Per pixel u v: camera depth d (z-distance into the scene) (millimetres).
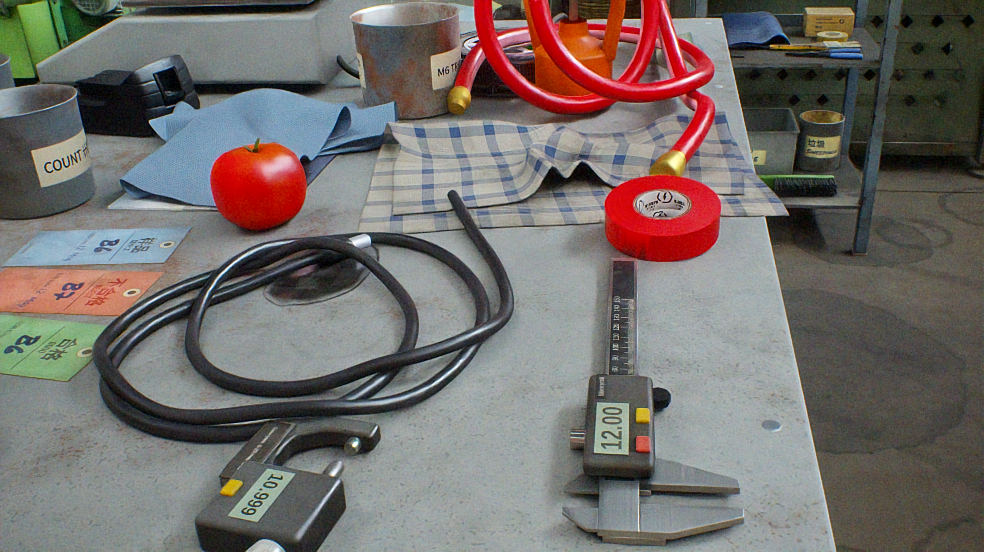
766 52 2180
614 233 579
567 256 582
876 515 1473
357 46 836
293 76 914
